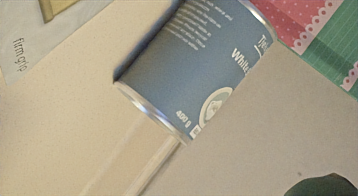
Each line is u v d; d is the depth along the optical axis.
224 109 0.667
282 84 0.657
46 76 0.491
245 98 0.664
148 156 0.654
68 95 0.531
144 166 0.653
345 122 0.636
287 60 0.660
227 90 0.559
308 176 0.635
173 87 0.538
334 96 0.643
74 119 0.562
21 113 0.495
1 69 0.424
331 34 0.629
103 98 0.579
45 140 0.546
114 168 0.660
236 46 0.546
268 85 0.660
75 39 0.491
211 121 0.668
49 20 0.418
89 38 0.505
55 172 0.593
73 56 0.503
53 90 0.510
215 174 0.657
